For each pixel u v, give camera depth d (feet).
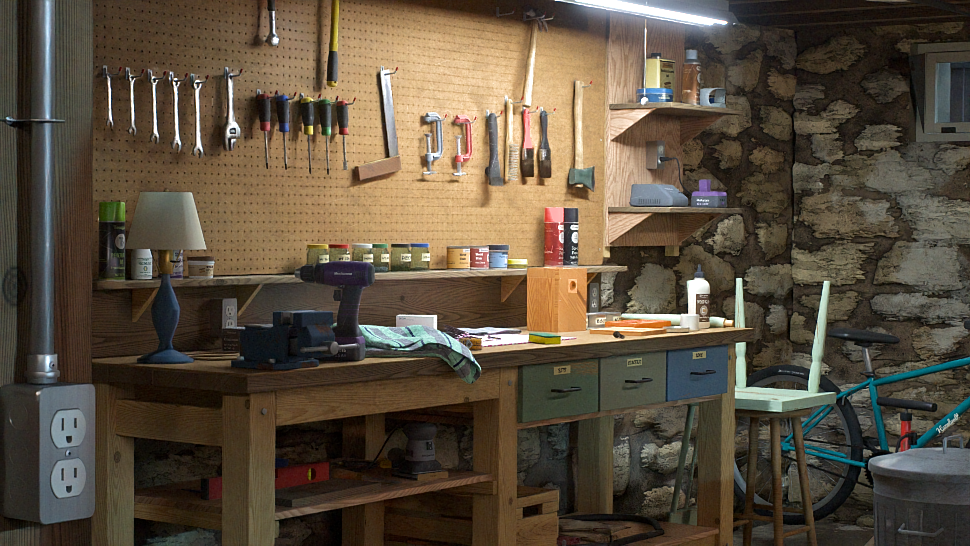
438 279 18.939
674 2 19.119
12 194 4.676
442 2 18.844
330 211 17.536
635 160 21.979
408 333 16.119
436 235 18.874
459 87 19.117
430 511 17.672
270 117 16.828
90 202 4.886
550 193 20.524
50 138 4.659
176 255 15.537
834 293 25.423
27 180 4.713
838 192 25.377
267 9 16.674
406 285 18.517
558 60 20.577
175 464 16.231
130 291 15.520
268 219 16.846
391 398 15.433
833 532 24.736
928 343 24.604
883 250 25.017
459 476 16.524
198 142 15.980
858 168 25.141
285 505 14.715
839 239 25.377
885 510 16.977
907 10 24.029
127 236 15.461
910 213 24.701
